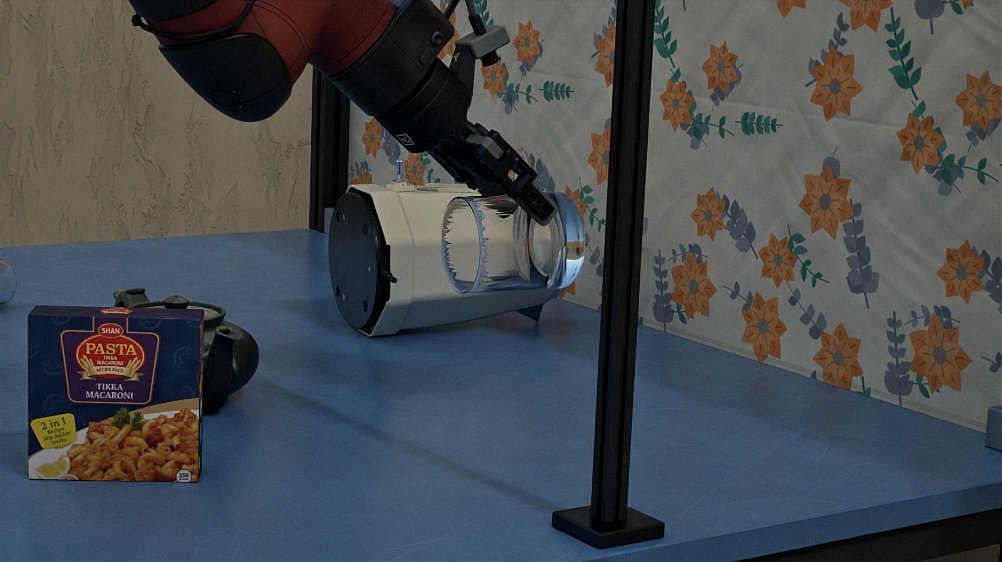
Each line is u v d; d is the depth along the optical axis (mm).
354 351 1920
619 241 1325
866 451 1625
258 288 2223
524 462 1548
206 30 1386
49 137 3767
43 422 1437
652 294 2091
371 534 1351
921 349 1762
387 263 1934
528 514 1412
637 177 1323
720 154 1980
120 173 3496
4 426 1590
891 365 1795
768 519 1424
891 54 1767
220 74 1414
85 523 1348
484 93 2342
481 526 1379
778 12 1891
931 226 1741
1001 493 1558
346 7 1523
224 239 2548
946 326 1734
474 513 1409
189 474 1453
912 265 1764
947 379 1737
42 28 3756
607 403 1350
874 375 1815
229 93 1432
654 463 1561
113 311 1444
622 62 1312
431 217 1967
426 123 1579
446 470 1516
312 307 2128
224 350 1621
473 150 1570
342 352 1914
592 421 1686
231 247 2489
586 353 1955
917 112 1745
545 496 1458
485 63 1627
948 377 1736
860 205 1815
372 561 1294
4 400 1674
